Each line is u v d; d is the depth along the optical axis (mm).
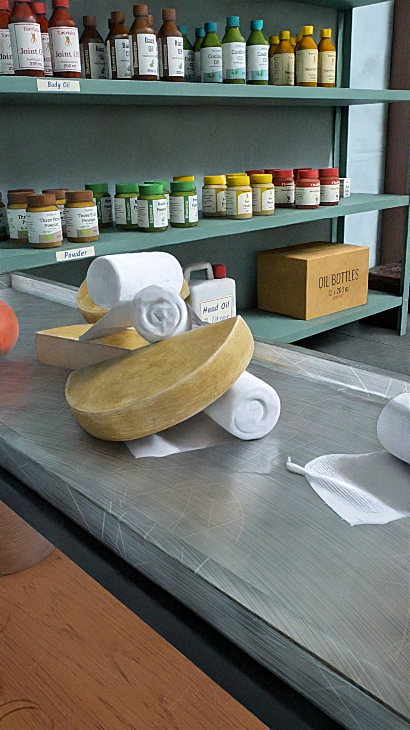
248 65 1595
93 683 646
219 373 399
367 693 205
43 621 732
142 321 440
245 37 1906
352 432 426
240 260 2102
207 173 1926
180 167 1853
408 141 2421
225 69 1541
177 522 333
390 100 1963
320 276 1973
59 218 1315
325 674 218
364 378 484
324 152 2262
